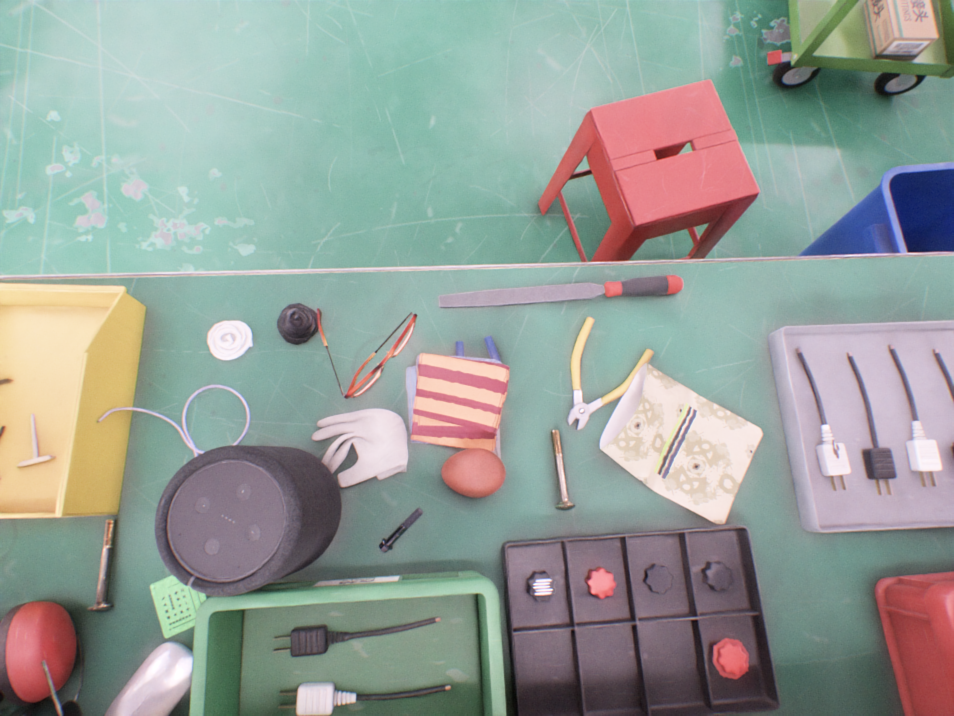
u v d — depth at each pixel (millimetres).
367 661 697
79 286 730
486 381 756
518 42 1848
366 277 818
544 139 1775
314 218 1672
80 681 675
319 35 1811
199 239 1637
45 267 1592
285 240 1651
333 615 706
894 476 774
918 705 708
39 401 750
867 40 1740
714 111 1302
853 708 727
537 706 703
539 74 1826
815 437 799
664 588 731
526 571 737
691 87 1313
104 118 1703
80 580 709
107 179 1661
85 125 1695
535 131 1779
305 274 813
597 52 1857
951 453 805
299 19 1819
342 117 1751
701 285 845
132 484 737
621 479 774
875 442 789
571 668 714
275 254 1640
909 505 785
